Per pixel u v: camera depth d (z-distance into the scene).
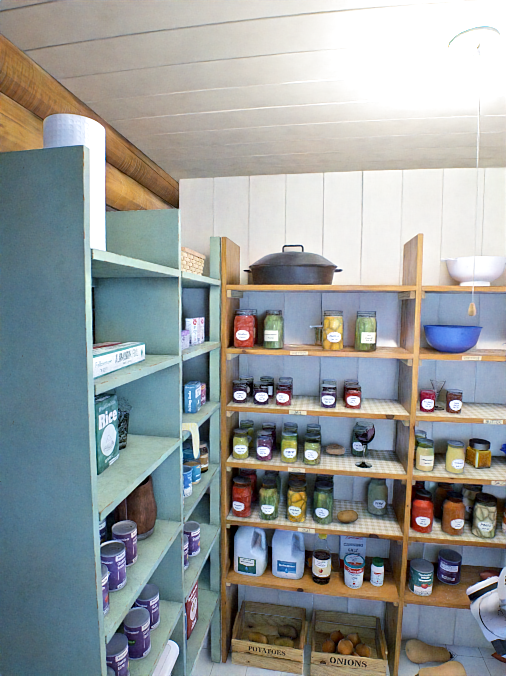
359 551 1.930
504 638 0.721
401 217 1.888
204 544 1.689
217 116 1.352
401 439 1.825
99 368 0.865
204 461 1.706
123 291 1.286
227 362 1.808
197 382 1.627
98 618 0.816
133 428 1.321
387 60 1.019
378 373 1.958
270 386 1.932
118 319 1.297
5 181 0.767
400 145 1.574
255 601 2.172
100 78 1.113
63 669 0.843
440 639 2.012
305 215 1.955
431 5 0.817
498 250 1.817
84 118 0.808
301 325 2.003
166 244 1.248
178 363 1.274
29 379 0.793
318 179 1.930
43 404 0.793
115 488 0.926
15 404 0.804
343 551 1.938
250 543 1.865
